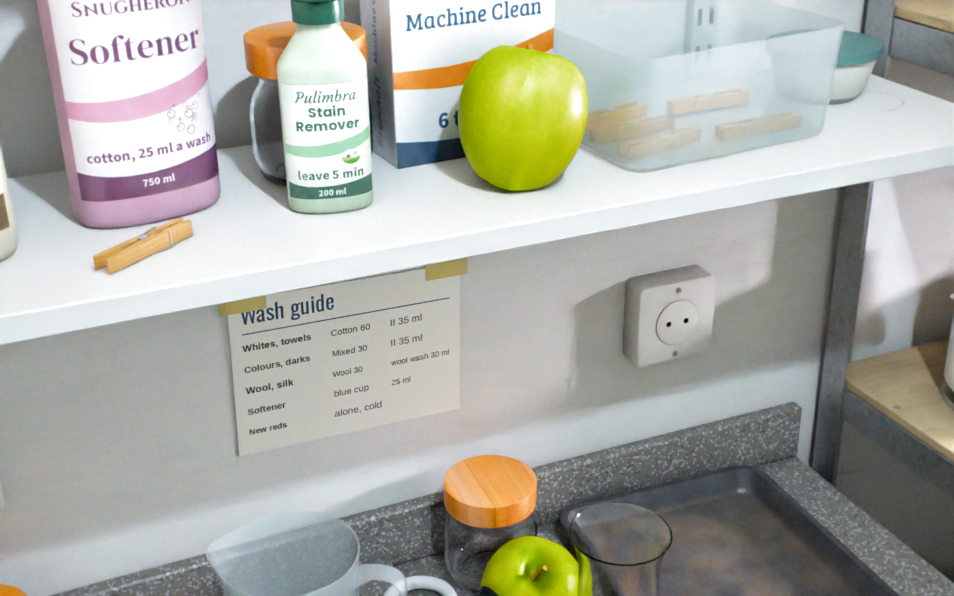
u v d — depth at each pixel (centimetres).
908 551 120.7
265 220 83.4
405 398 114.3
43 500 104.0
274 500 113.1
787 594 114.7
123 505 107.2
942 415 123.6
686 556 119.8
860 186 122.0
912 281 134.8
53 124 92.6
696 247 121.3
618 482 126.7
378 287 108.6
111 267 75.5
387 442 115.6
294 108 80.9
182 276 75.4
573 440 124.6
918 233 132.4
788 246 125.9
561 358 120.0
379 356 111.4
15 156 92.4
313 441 112.3
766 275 126.3
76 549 107.0
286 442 111.0
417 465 118.0
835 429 132.9
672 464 128.8
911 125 99.1
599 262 117.4
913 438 122.1
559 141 84.3
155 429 105.6
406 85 89.7
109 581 108.7
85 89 77.9
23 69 90.3
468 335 114.6
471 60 91.2
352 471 115.3
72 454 103.4
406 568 119.0
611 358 122.4
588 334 120.2
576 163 92.6
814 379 134.7
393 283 109.1
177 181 82.7
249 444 109.6
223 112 97.3
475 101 84.4
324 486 114.7
